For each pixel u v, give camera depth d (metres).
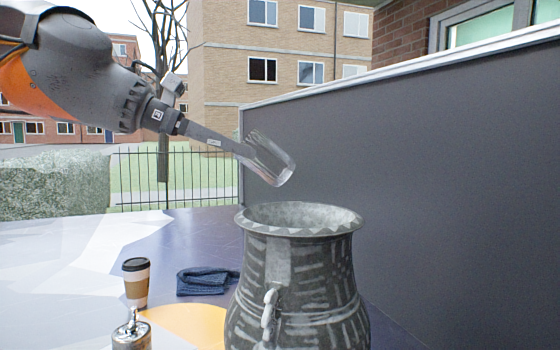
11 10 0.476
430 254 0.626
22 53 0.462
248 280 0.494
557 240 0.431
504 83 0.484
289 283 0.455
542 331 0.454
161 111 0.537
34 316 0.746
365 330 0.493
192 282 0.861
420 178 0.642
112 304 0.794
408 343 0.653
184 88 0.584
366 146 0.799
